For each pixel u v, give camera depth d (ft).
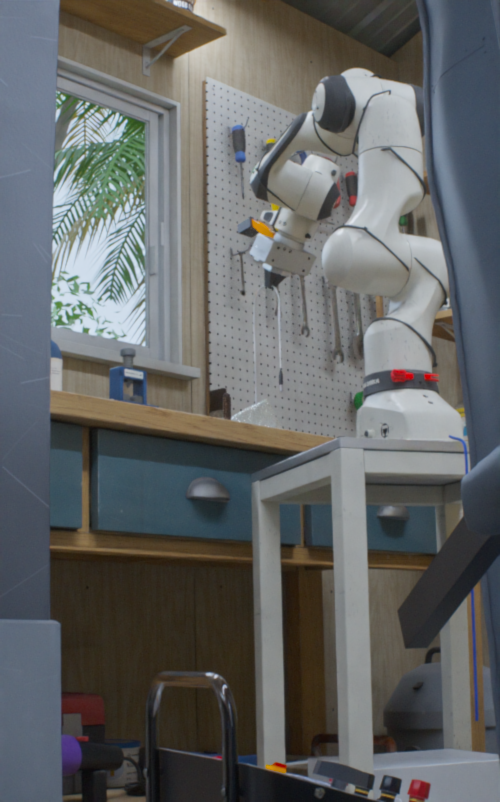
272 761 6.735
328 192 8.462
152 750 3.462
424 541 8.626
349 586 5.844
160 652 9.205
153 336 9.810
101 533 6.617
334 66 11.954
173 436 6.998
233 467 7.338
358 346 11.146
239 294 10.323
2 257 1.136
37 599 1.107
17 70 1.180
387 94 7.240
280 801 2.906
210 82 10.458
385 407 6.561
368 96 7.185
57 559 8.375
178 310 9.887
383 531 8.301
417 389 6.616
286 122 11.134
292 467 6.566
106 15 9.515
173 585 9.405
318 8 12.046
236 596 9.881
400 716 10.098
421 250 6.869
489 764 6.154
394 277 6.803
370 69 12.404
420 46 12.630
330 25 12.332
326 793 2.956
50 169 1.193
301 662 9.826
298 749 9.719
